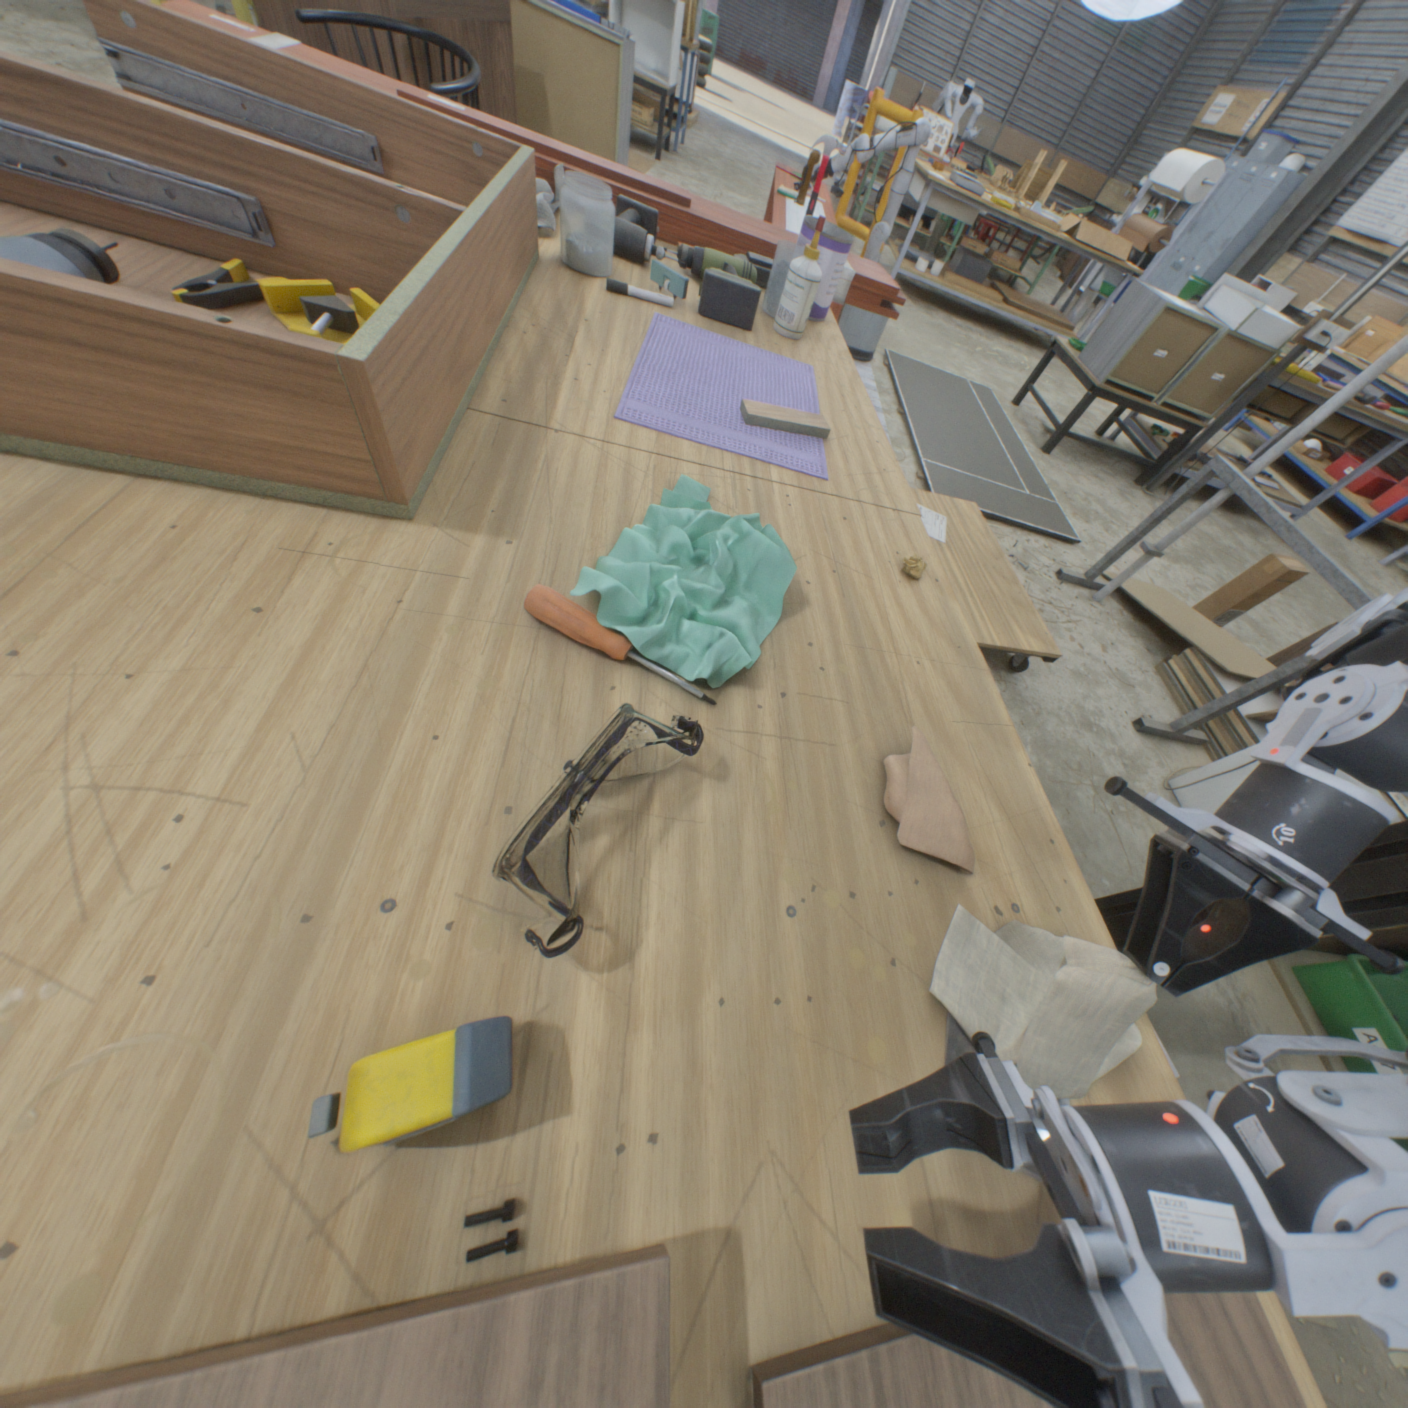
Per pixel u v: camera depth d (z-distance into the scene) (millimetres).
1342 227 5294
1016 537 2486
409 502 493
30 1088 237
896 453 2665
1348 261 5274
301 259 642
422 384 497
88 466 435
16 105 526
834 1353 252
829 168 2792
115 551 398
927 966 390
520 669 440
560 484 604
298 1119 254
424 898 322
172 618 380
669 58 4945
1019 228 7041
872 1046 347
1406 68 4808
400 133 830
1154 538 2997
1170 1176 200
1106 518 2970
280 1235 232
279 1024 271
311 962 289
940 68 8080
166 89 774
